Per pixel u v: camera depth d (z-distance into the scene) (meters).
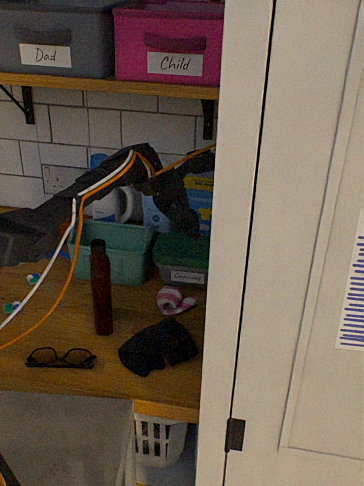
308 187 0.559
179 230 0.963
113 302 1.220
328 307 0.631
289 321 0.653
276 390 0.716
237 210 0.584
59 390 0.989
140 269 1.253
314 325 0.649
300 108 0.518
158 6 1.165
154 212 1.352
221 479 0.831
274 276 0.624
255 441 0.776
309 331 0.650
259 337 0.675
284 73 0.505
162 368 1.029
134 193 1.438
